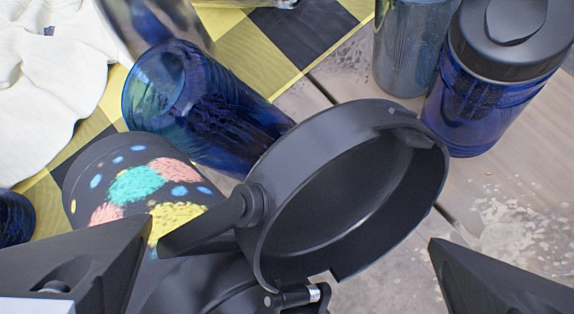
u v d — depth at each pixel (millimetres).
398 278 438
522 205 440
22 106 540
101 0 320
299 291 148
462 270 136
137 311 165
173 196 198
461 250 149
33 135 542
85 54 542
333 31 525
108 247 120
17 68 548
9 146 543
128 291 132
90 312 102
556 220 432
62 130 534
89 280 101
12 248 114
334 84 508
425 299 429
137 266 140
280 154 115
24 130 544
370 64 508
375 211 165
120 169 221
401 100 490
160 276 165
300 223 156
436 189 146
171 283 161
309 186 148
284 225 152
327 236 164
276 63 525
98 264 109
